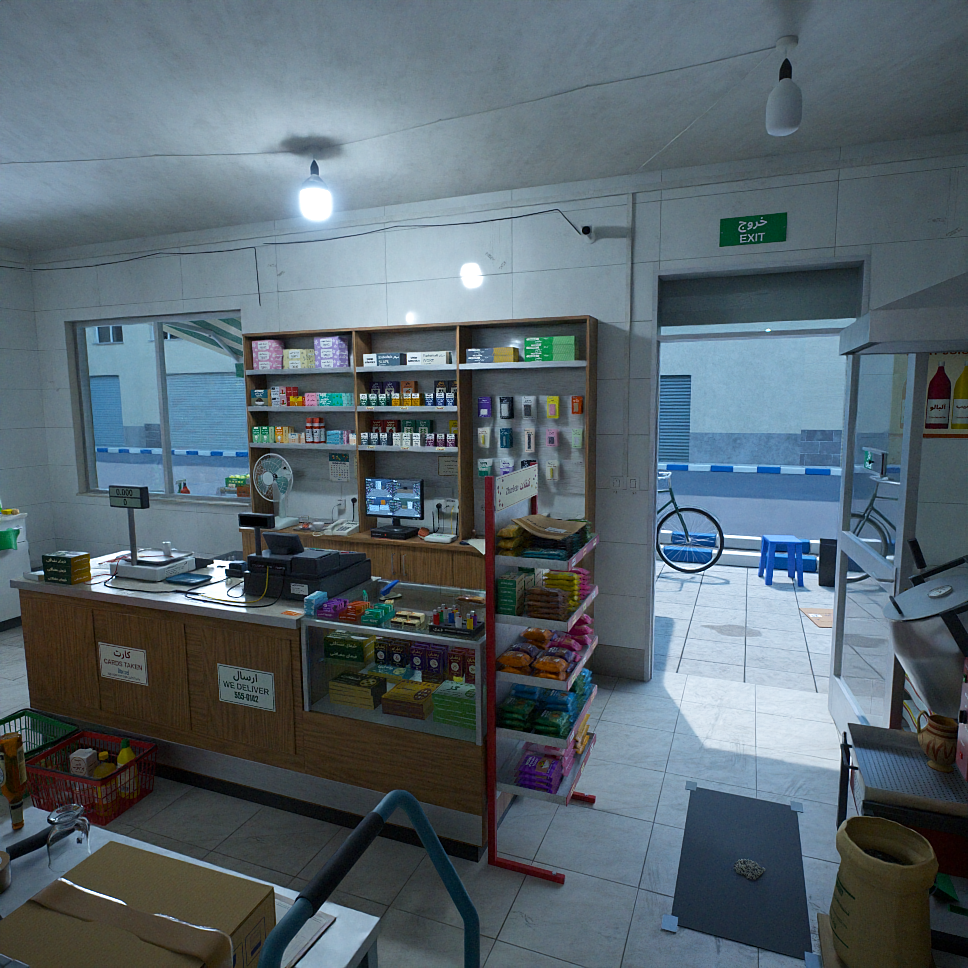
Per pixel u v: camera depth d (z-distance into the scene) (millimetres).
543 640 2719
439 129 3178
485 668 2619
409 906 2348
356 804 2703
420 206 4349
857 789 2463
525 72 2626
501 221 4161
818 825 2768
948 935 2128
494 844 2533
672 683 4142
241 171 3742
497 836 2717
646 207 3836
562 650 2529
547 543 2474
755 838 2686
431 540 4249
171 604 2919
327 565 2925
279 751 2827
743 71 2633
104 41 2372
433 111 2977
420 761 2568
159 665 3022
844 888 1996
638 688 4076
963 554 3465
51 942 936
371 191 4126
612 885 2440
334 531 4502
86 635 3180
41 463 5899
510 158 3575
